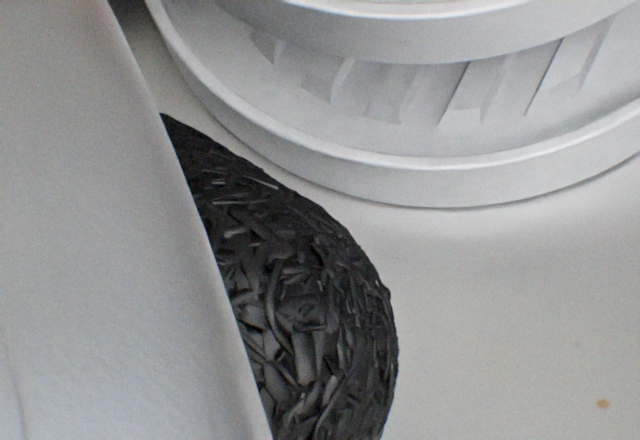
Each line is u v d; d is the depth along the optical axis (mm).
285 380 242
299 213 258
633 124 312
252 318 241
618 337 314
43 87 87
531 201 327
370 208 331
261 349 241
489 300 320
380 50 278
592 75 330
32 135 84
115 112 89
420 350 318
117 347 76
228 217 250
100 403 74
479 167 309
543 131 327
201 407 77
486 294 321
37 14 92
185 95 346
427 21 267
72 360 74
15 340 73
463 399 314
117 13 356
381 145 331
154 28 354
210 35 346
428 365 317
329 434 248
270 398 242
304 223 255
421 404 314
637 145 323
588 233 322
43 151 83
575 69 328
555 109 329
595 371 312
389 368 258
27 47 89
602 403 309
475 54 278
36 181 81
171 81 348
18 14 91
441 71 335
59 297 76
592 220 323
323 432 248
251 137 330
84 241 80
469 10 265
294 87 339
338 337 248
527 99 330
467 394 314
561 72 328
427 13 266
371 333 254
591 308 317
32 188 81
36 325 74
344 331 249
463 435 311
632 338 313
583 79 330
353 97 336
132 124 89
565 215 325
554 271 321
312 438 246
